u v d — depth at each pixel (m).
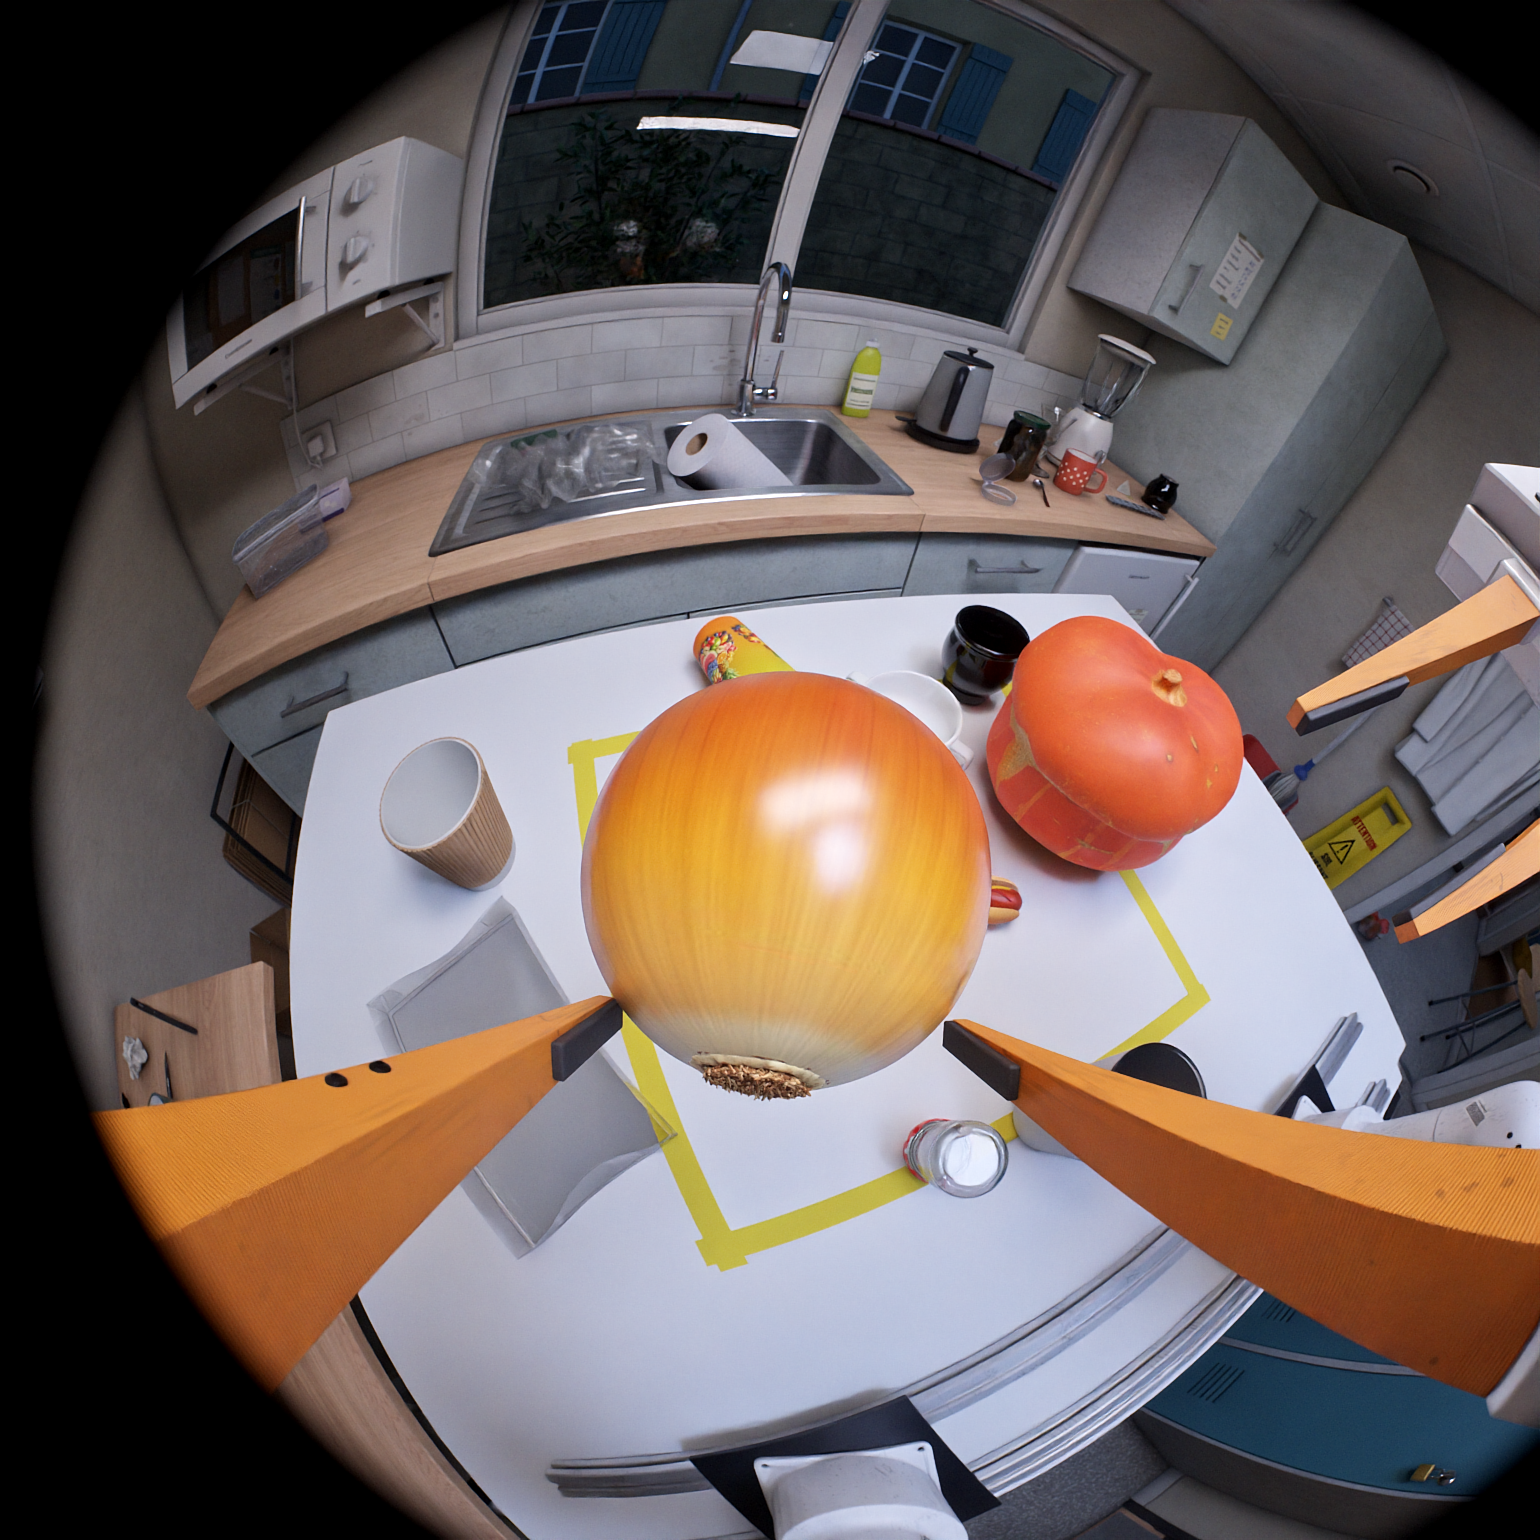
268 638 0.283
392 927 0.283
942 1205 0.317
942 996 0.077
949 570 0.945
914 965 0.070
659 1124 0.272
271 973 0.244
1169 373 1.129
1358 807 1.600
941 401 0.922
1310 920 0.600
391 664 0.476
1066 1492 0.405
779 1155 0.311
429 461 0.570
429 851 0.251
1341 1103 0.444
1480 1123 0.184
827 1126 0.334
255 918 0.467
